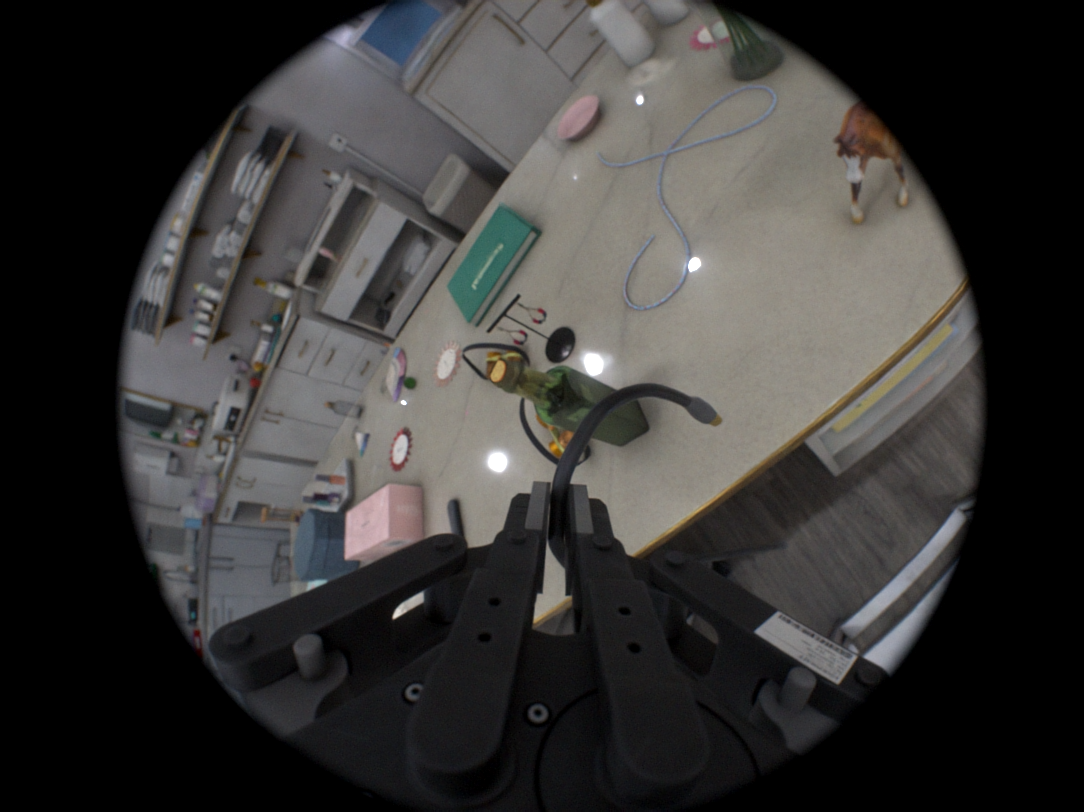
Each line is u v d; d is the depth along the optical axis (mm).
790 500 962
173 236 1767
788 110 401
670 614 90
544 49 1602
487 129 1791
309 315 2200
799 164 380
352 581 77
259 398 2390
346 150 2008
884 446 841
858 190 293
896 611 727
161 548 2986
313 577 796
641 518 412
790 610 889
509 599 70
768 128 416
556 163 712
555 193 686
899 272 294
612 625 65
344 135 1947
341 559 823
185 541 3233
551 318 601
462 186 2073
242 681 52
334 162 2027
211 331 2185
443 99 1621
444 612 91
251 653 55
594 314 539
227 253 1937
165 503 3243
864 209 324
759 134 423
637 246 516
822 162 362
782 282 369
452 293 813
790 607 891
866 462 861
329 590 74
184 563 3090
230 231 1931
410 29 1602
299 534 867
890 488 810
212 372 2605
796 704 57
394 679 57
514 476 567
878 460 843
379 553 745
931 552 626
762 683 71
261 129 1732
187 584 2985
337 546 816
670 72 559
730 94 463
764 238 392
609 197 581
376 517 691
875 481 837
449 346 808
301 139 1867
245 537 3244
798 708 57
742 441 360
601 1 523
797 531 930
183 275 2061
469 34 1453
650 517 405
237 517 3268
